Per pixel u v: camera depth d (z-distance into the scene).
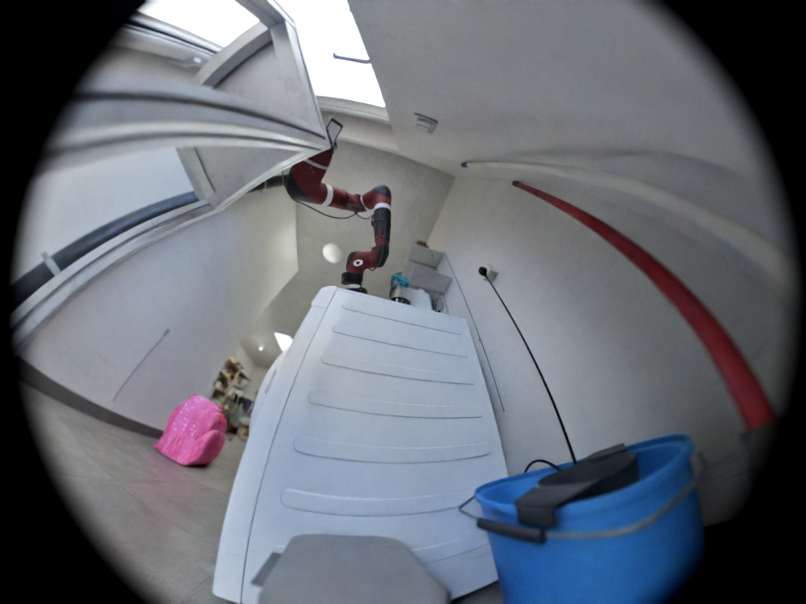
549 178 0.393
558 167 0.209
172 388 0.544
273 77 0.139
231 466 0.663
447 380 0.466
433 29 0.072
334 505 0.184
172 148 0.271
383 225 0.754
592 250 0.312
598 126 0.102
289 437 0.244
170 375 0.541
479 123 0.297
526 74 0.096
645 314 0.178
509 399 0.477
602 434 0.193
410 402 0.388
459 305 0.987
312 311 0.488
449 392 0.441
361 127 1.061
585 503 0.061
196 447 0.408
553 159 0.274
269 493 0.158
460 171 1.117
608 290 0.265
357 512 0.185
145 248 0.334
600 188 0.238
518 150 0.339
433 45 0.100
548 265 0.453
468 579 0.105
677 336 0.112
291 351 0.374
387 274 2.496
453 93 0.211
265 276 1.586
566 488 0.097
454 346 0.583
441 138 0.533
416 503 0.221
